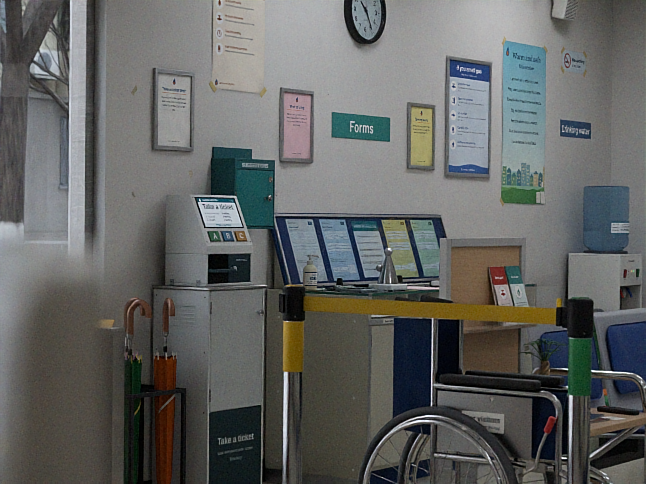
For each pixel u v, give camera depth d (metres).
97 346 0.331
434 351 5.071
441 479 5.066
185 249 6.510
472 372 5.155
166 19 6.635
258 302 6.660
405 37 8.097
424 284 7.886
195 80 6.790
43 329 0.328
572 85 9.579
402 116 8.088
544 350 5.971
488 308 4.664
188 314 6.460
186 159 6.753
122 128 6.433
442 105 8.395
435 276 8.164
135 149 6.497
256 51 7.119
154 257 6.602
